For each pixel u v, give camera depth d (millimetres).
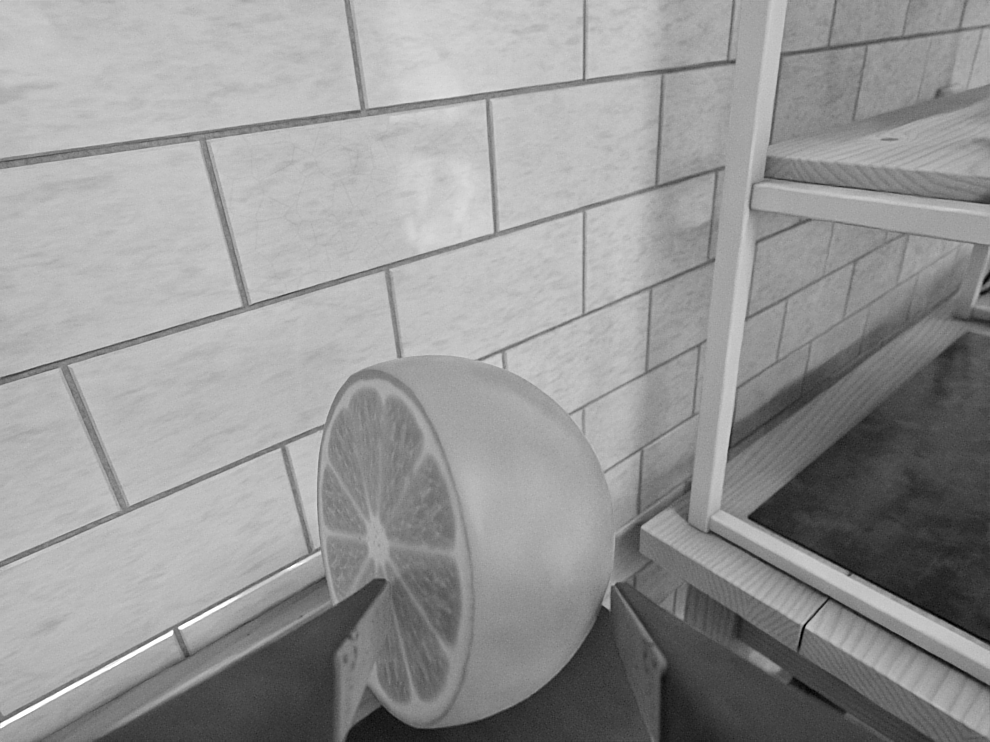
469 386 158
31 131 228
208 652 337
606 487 172
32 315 246
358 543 185
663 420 581
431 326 373
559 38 365
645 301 502
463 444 144
